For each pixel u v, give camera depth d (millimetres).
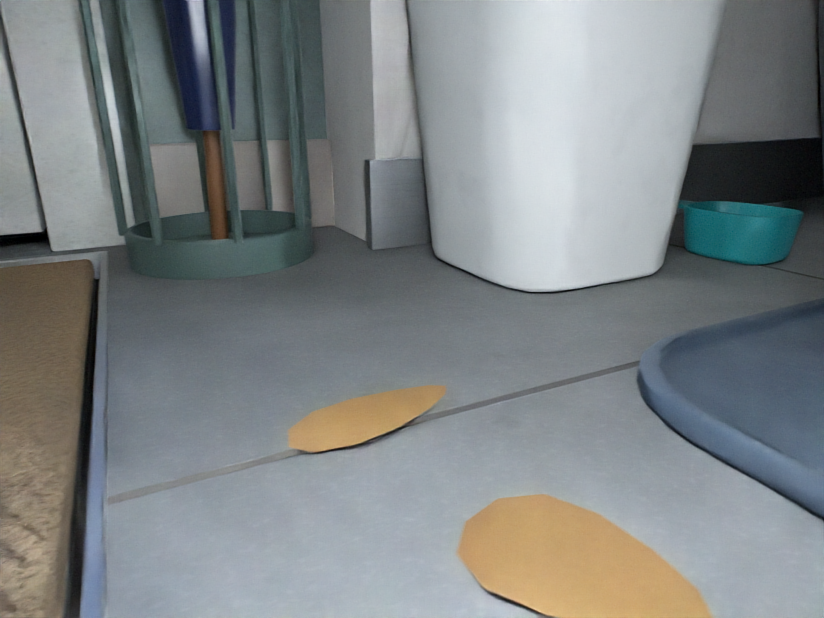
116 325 262
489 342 237
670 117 288
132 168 417
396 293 303
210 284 324
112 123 401
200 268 332
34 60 373
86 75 387
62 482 154
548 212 281
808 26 541
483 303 286
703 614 104
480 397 192
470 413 181
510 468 153
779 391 184
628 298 290
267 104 446
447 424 175
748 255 345
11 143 383
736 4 495
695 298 289
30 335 254
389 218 398
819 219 488
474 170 304
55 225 403
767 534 128
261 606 111
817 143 582
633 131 280
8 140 381
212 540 129
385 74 378
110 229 418
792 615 108
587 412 181
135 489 147
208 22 326
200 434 172
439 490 145
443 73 309
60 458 164
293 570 120
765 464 142
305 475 151
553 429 172
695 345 217
